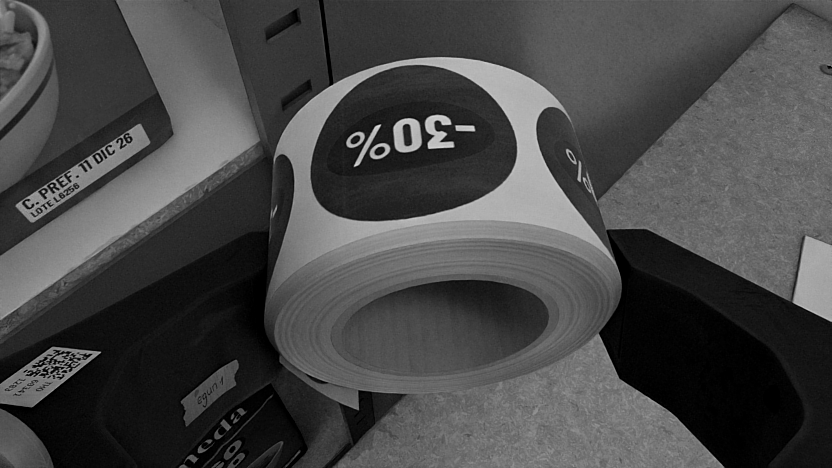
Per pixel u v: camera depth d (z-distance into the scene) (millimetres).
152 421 98
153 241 269
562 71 672
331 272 99
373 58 936
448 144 103
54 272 245
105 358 90
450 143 103
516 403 291
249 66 238
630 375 123
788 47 427
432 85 111
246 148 281
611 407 292
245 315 117
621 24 579
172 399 102
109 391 83
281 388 852
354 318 133
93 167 255
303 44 253
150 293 109
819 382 81
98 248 251
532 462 278
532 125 112
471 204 96
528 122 112
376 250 96
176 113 289
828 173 371
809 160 375
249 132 285
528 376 298
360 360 129
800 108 398
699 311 105
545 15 639
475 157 102
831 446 70
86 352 91
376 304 142
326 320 113
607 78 633
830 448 70
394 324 142
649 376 119
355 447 278
